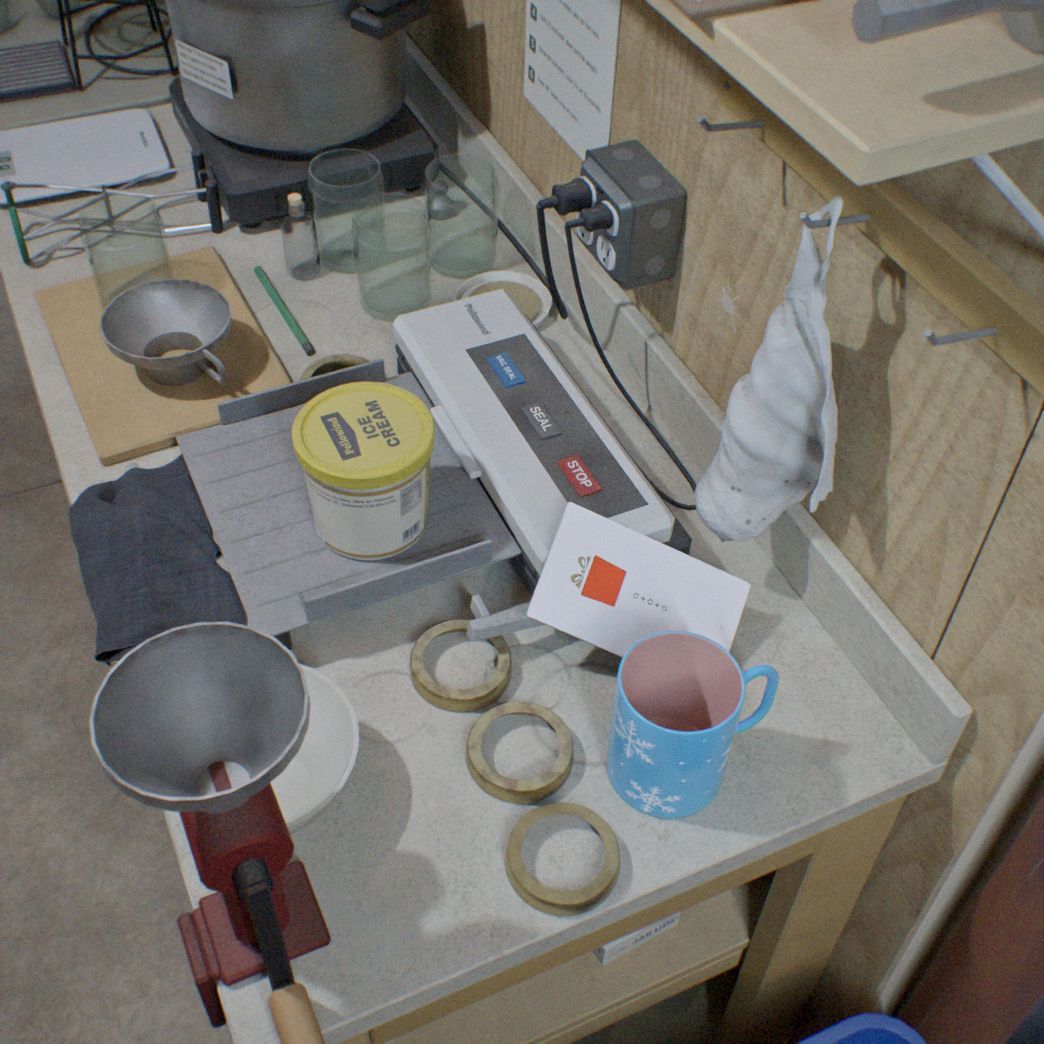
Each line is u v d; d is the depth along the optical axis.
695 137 1.129
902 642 1.035
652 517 1.107
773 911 1.248
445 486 1.182
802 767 1.039
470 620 1.071
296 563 1.113
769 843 1.000
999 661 0.950
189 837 0.787
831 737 1.059
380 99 1.502
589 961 1.315
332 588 1.094
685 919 1.349
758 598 1.161
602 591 1.072
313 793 1.000
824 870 1.163
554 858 0.978
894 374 0.964
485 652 1.112
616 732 0.973
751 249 1.098
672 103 1.148
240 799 0.699
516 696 1.081
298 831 0.989
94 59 1.726
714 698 1.010
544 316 1.415
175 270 1.455
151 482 1.218
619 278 1.217
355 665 1.099
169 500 1.187
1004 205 0.807
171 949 1.850
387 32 1.380
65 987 1.808
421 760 1.035
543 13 1.331
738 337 1.164
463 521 1.152
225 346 1.364
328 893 0.954
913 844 1.144
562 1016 1.275
